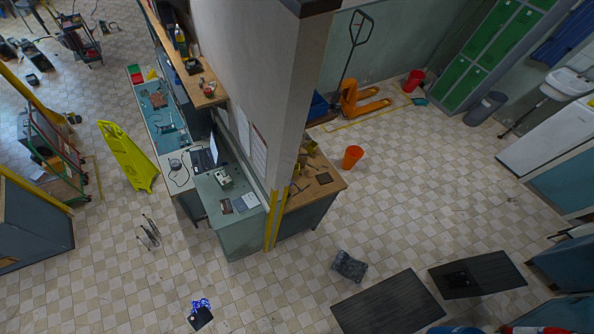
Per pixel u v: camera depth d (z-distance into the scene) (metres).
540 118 2.815
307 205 1.856
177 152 2.120
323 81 3.148
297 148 1.023
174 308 2.303
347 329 2.186
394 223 2.663
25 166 3.134
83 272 2.479
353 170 3.003
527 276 2.375
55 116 3.422
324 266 2.459
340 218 2.704
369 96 3.622
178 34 1.381
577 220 2.559
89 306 2.326
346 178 2.950
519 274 1.926
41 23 4.430
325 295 2.330
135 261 2.522
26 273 2.486
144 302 2.333
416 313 2.236
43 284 2.431
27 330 2.240
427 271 2.416
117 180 3.003
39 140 2.777
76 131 3.406
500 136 3.194
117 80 3.917
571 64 2.457
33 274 2.480
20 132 2.731
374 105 3.405
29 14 4.972
